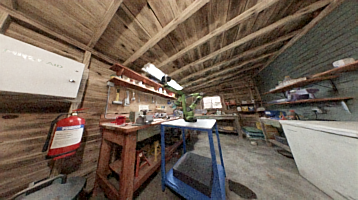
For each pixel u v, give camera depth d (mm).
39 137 588
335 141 527
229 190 700
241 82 2634
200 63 1550
